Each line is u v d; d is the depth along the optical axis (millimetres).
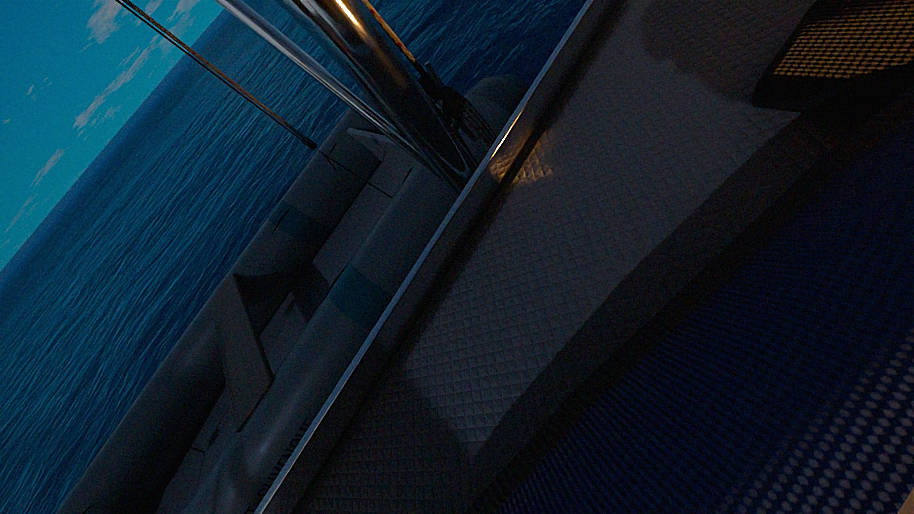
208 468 1507
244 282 1712
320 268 1823
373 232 1179
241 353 1281
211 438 1610
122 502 1465
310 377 1039
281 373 1091
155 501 1567
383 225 1154
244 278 1712
